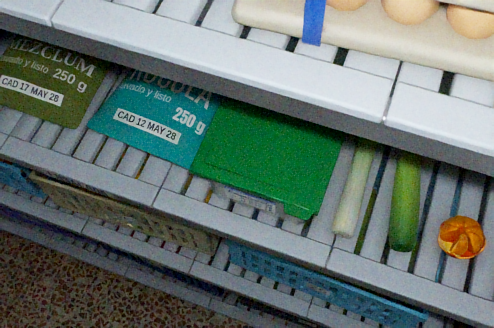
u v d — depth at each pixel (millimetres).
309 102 375
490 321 680
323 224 746
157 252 1152
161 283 1527
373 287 724
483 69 354
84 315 1672
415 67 374
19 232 1612
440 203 754
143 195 776
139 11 407
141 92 778
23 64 806
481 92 363
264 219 753
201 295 1507
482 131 350
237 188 670
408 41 360
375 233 737
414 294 698
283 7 377
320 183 660
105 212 1114
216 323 1647
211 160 678
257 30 394
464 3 310
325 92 368
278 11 376
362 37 366
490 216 743
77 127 792
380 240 733
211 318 1654
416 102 361
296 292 1103
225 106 716
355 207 723
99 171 796
